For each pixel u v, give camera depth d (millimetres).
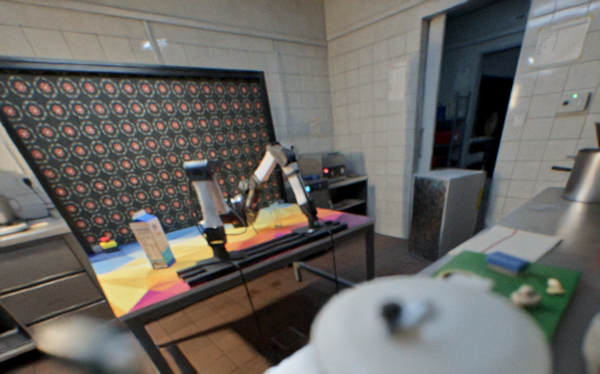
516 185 2481
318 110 3347
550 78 2032
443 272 680
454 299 333
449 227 2587
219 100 1796
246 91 1883
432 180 2478
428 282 384
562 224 1030
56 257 1795
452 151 4868
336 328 319
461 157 4812
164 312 1085
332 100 3405
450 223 2567
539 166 2308
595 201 1208
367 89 3032
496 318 303
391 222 3630
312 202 1487
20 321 1785
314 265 3119
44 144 1363
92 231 1604
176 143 1723
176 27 2208
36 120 1319
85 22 1883
